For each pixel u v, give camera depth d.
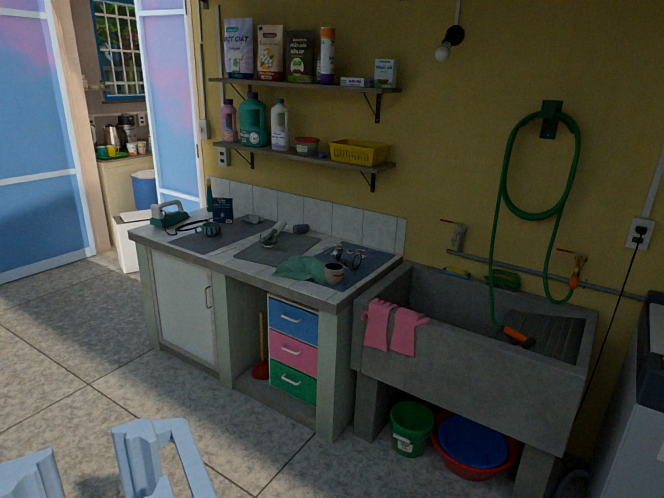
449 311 2.219
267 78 2.323
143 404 2.366
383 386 2.110
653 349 1.377
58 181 3.694
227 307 2.289
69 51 3.570
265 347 2.662
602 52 1.624
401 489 1.944
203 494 0.987
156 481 1.157
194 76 2.768
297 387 2.307
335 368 1.991
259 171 2.718
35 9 3.273
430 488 1.954
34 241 3.652
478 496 1.925
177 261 2.415
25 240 3.594
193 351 2.601
